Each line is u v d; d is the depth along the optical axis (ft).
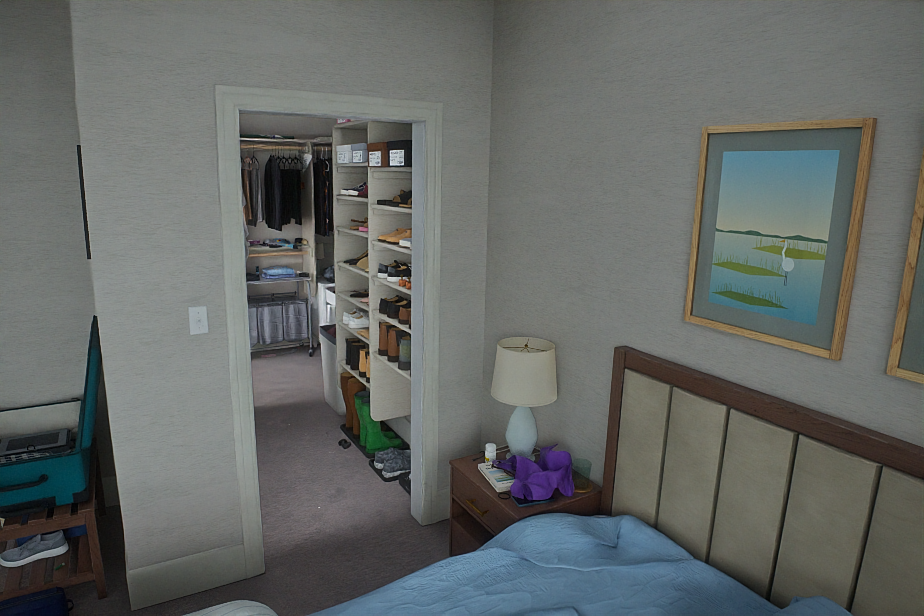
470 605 5.512
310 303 18.993
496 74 9.021
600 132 7.241
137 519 7.688
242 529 8.416
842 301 4.866
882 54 4.471
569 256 7.950
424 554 9.293
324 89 7.883
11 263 8.952
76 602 7.908
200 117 7.181
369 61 8.119
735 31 5.550
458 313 9.660
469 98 9.015
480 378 10.142
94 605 7.874
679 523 6.311
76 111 9.015
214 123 7.275
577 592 5.714
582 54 7.379
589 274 7.644
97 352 7.633
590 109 7.352
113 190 6.851
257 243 18.957
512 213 8.989
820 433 4.959
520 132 8.635
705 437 5.943
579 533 6.332
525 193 8.665
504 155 9.033
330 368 14.778
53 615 7.313
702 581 5.731
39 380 9.445
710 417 5.875
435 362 9.548
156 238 7.190
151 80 6.830
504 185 9.105
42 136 8.848
